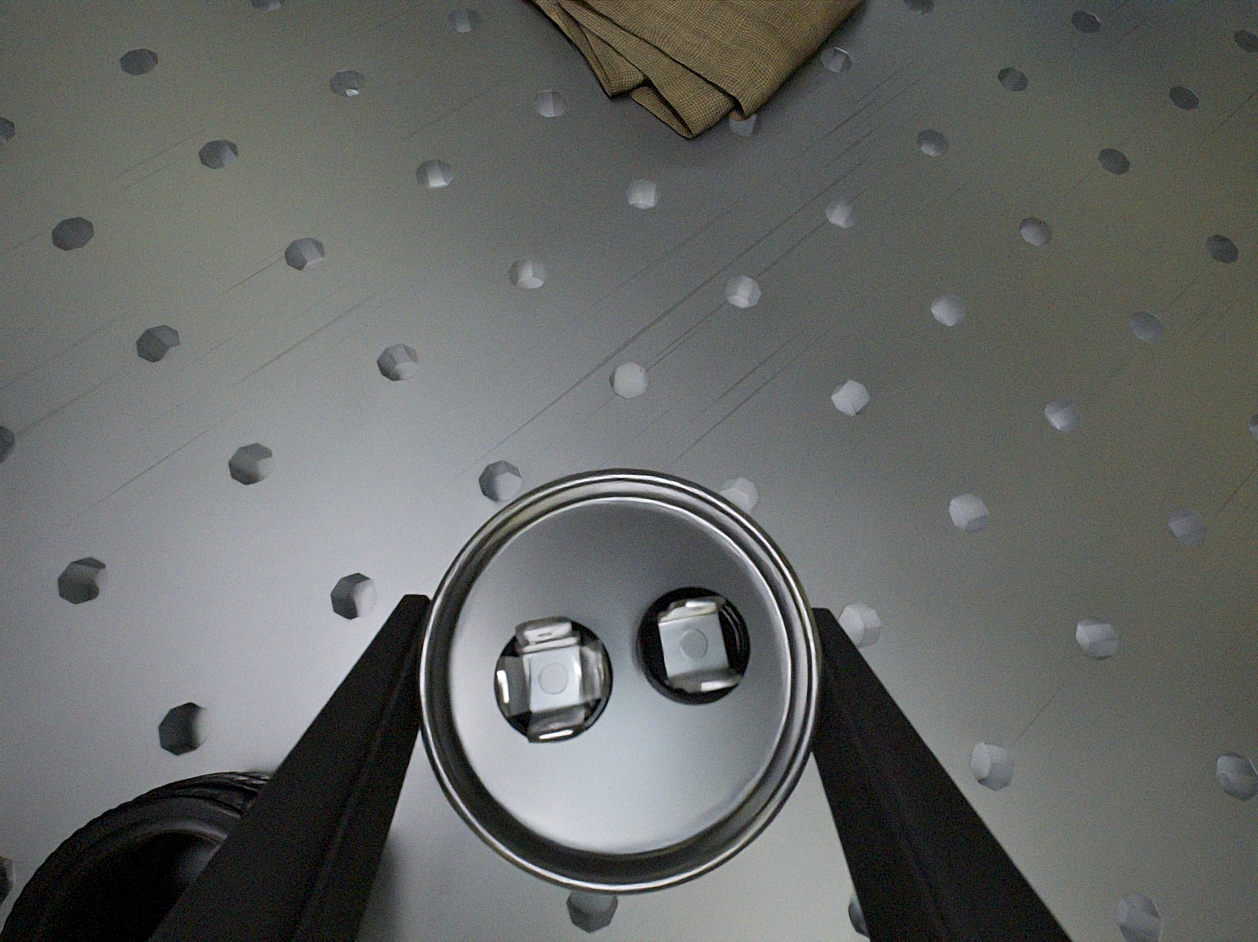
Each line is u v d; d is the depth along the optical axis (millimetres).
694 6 243
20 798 166
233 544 188
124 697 174
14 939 128
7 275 208
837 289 230
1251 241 252
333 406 203
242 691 177
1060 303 236
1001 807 183
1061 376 227
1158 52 279
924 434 216
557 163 237
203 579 185
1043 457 217
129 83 234
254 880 58
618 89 242
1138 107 268
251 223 220
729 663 88
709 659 87
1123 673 197
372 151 233
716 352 219
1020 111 263
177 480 193
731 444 210
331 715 75
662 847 86
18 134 224
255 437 198
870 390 219
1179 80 275
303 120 235
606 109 247
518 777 87
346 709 76
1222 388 230
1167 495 216
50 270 210
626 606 95
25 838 163
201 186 223
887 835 69
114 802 167
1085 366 229
